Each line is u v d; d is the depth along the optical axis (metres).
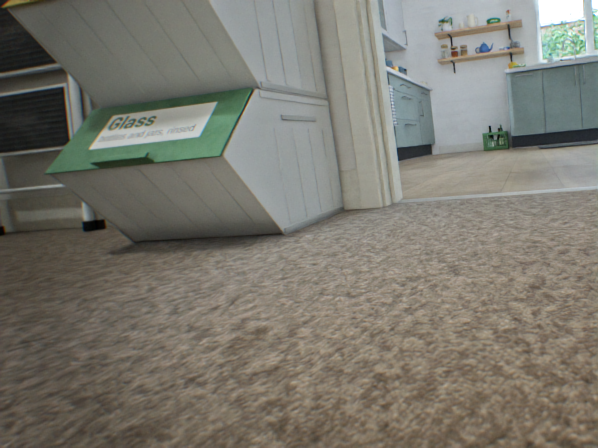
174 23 0.604
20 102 1.001
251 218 0.684
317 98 0.853
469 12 4.397
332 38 0.893
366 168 0.908
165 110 0.667
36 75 1.063
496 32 4.377
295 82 0.775
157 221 0.714
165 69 0.663
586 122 3.800
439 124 4.659
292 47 0.775
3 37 1.005
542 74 3.806
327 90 0.915
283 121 0.727
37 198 1.111
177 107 0.665
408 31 4.556
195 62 0.649
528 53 4.350
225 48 0.626
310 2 0.856
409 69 4.623
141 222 0.723
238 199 0.650
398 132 3.388
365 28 0.890
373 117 0.905
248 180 0.626
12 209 1.135
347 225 0.741
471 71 4.494
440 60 4.332
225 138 0.592
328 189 0.868
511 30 4.345
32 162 1.113
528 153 2.761
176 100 0.678
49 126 0.986
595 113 3.772
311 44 0.844
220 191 0.640
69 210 1.096
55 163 0.648
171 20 0.601
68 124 0.978
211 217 0.692
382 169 0.925
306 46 0.826
